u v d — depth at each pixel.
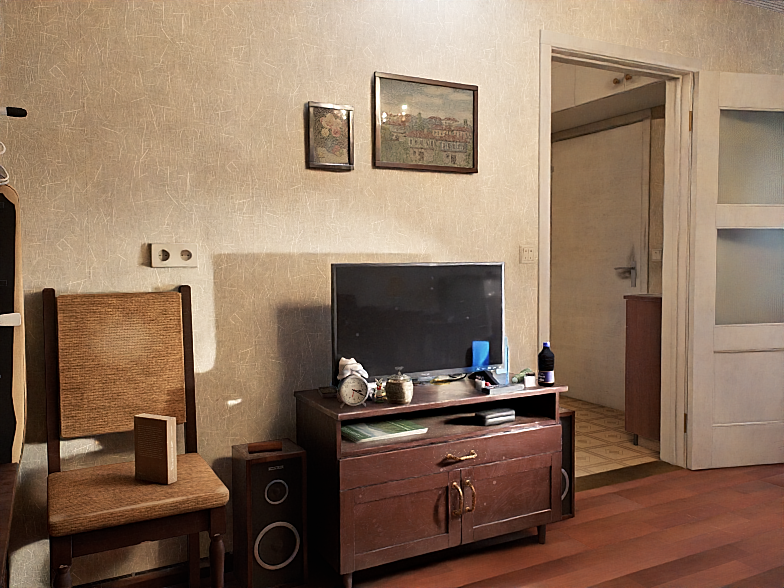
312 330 2.457
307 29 2.399
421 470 2.215
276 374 2.399
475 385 2.496
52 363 2.000
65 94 2.046
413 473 2.201
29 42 1.997
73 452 2.099
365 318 2.301
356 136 2.507
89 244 2.094
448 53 2.681
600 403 4.885
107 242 2.117
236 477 2.230
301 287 2.429
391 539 2.181
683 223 3.405
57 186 2.046
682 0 3.298
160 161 2.182
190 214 2.233
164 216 2.195
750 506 2.928
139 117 2.146
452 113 2.686
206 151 2.249
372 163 2.543
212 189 2.264
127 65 2.124
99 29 2.083
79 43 2.058
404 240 2.623
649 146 4.405
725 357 3.429
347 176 2.496
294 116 2.389
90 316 2.039
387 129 2.552
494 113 2.800
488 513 2.363
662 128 4.325
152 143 2.168
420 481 2.215
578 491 3.108
